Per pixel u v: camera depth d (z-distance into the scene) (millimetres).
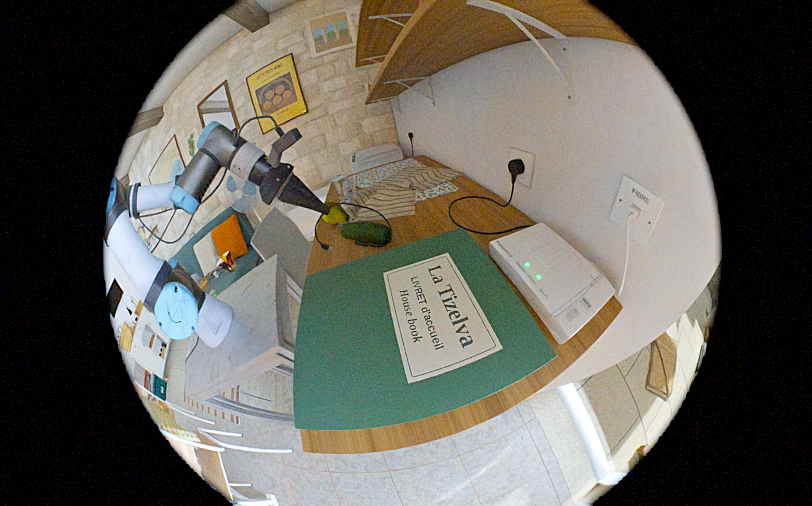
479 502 223
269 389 754
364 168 1109
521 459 359
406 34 157
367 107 1184
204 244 1047
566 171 246
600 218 206
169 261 139
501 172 442
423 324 212
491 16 84
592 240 236
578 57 81
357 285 278
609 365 193
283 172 260
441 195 531
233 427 452
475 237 367
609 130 122
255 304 301
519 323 186
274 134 1047
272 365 239
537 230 295
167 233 884
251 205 1086
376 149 1212
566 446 307
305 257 843
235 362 198
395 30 426
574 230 275
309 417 135
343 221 499
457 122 530
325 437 139
